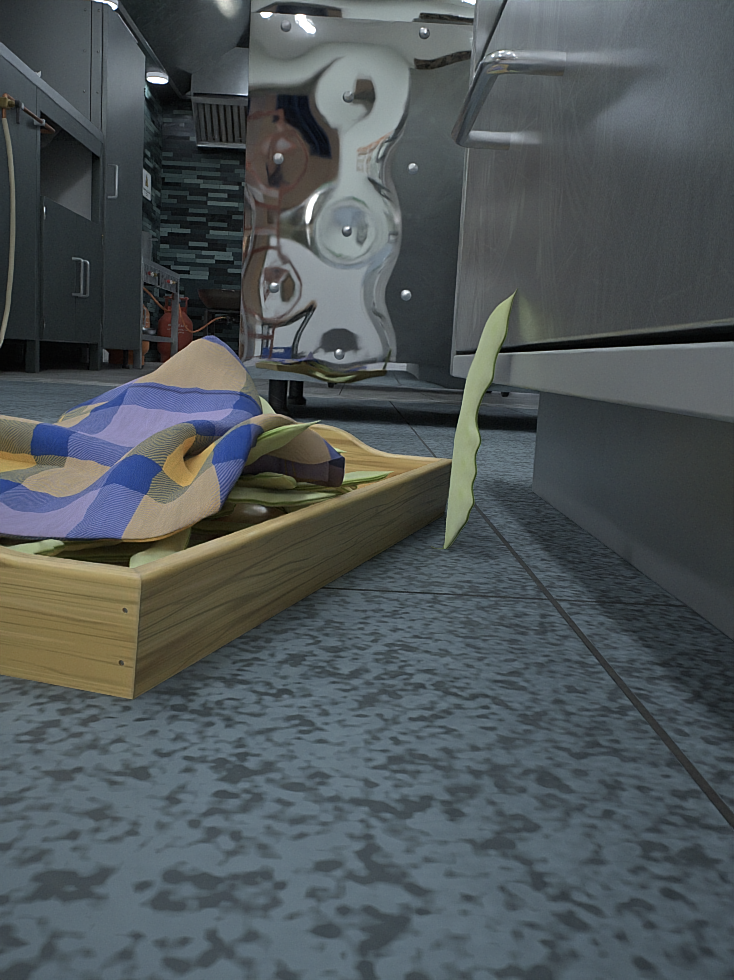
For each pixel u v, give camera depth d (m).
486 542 0.589
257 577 0.368
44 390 2.182
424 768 0.255
